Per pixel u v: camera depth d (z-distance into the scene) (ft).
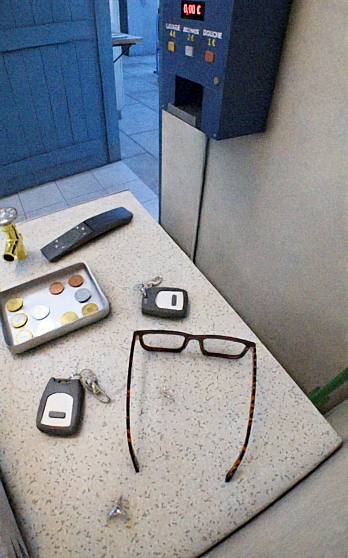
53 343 1.219
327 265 2.821
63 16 5.132
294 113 2.487
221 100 2.401
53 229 1.715
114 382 1.111
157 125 10.024
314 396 2.329
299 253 3.111
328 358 3.230
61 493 0.848
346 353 2.956
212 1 1.996
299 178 2.740
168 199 5.454
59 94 6.150
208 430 0.990
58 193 7.124
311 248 2.934
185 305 1.301
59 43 5.438
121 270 1.497
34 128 6.372
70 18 5.215
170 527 0.791
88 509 0.821
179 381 1.114
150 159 8.261
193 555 0.741
